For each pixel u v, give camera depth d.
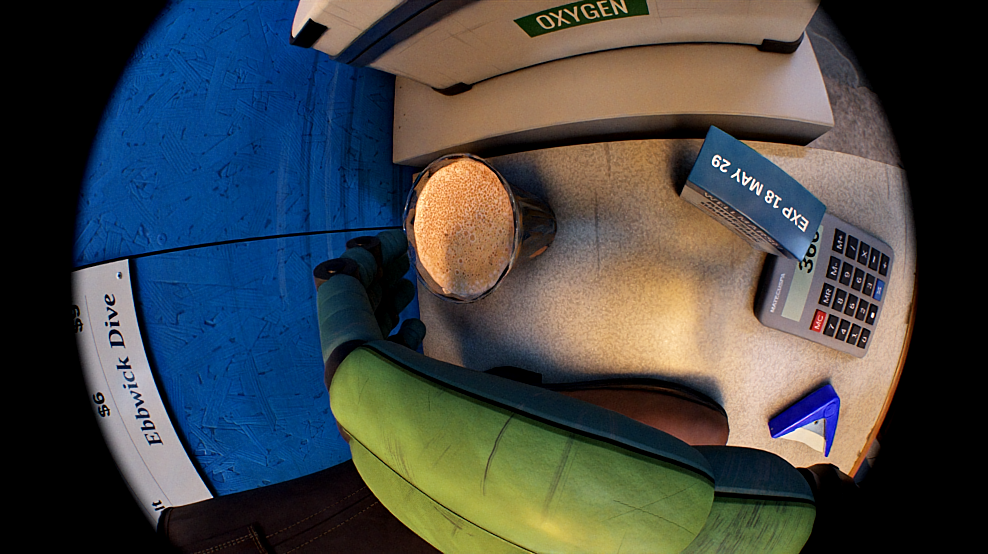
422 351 0.400
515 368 0.311
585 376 0.271
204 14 0.096
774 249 0.116
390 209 0.340
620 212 0.232
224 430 0.168
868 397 0.092
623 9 0.119
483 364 0.340
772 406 0.166
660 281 0.221
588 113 0.200
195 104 0.129
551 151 0.257
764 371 0.172
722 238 0.187
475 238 0.188
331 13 0.110
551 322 0.284
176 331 0.140
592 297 0.257
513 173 0.282
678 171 0.199
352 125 0.279
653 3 0.106
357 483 0.133
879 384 0.083
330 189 0.269
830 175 0.117
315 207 0.257
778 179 0.093
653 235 0.220
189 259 0.152
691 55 0.144
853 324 0.106
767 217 0.100
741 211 0.108
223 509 0.077
